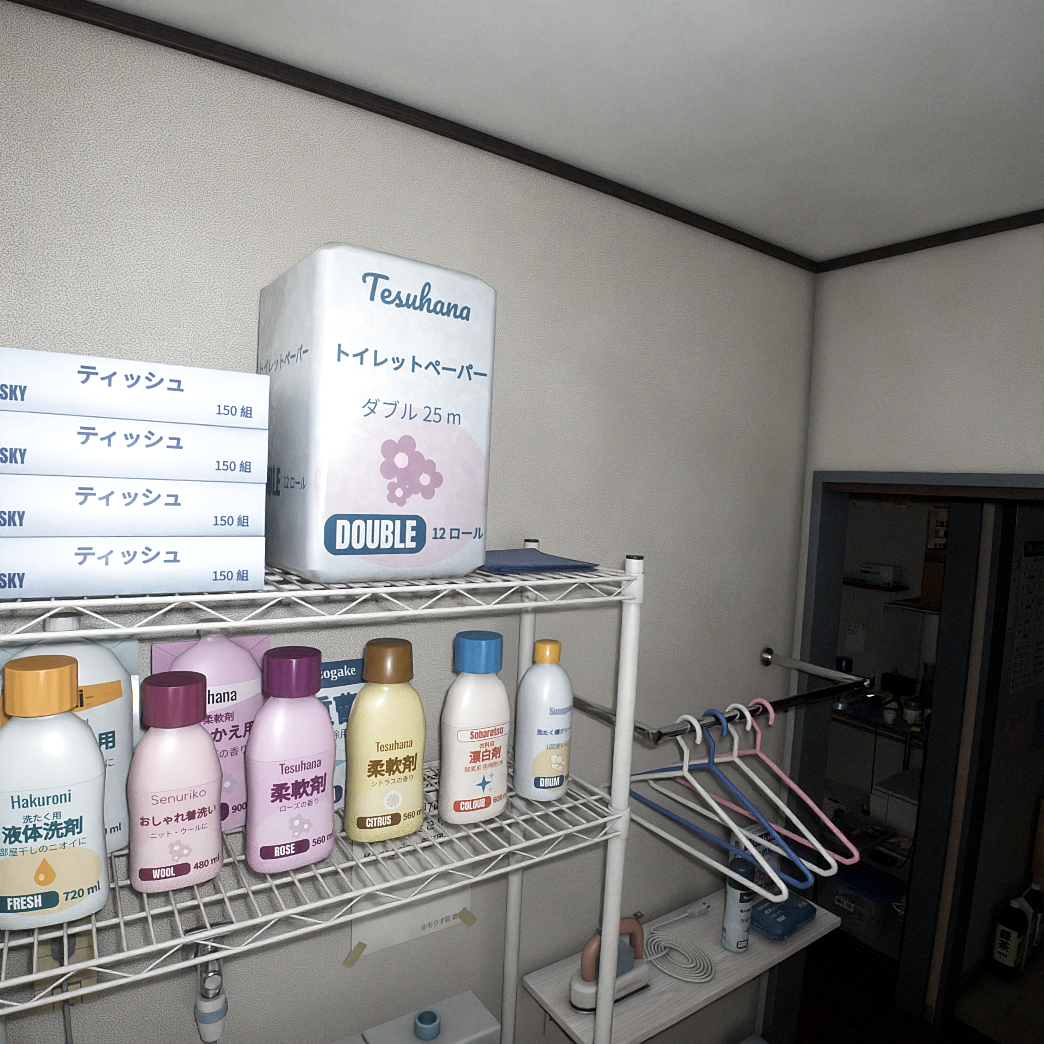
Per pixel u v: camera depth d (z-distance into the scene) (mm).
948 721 2221
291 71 867
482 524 787
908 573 3202
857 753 3399
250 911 931
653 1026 1099
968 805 2177
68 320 764
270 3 745
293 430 707
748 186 1169
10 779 578
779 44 779
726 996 1570
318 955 992
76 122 749
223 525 618
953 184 1095
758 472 1475
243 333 875
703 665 1421
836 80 841
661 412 1299
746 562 1474
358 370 682
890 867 2522
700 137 1013
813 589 1543
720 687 1457
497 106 957
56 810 597
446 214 1021
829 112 916
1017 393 1203
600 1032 928
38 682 584
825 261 1513
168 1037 877
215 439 608
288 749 717
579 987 1124
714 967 1243
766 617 1529
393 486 715
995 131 921
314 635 957
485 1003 1172
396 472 716
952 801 2214
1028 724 2535
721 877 1516
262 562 637
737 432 1427
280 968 960
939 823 2234
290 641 939
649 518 1302
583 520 1212
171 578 594
